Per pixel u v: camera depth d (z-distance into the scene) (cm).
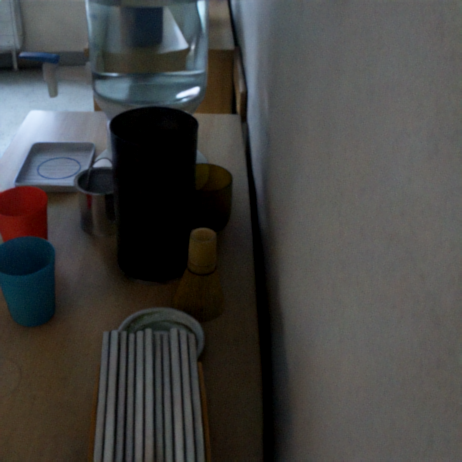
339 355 33.4
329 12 38.5
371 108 28.9
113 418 42.5
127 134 70.3
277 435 53.5
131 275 73.3
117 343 48.9
